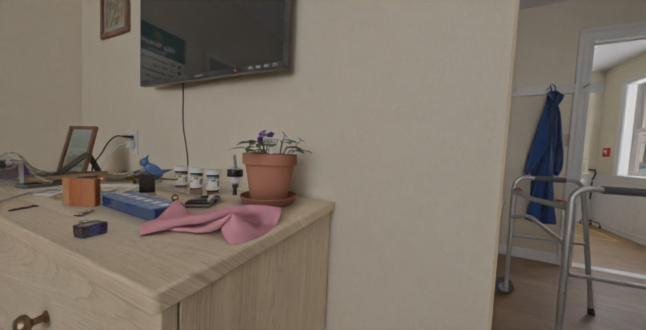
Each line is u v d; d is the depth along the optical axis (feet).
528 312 4.637
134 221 1.321
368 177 2.029
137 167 3.546
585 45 6.505
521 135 7.206
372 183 2.015
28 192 1.866
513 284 5.661
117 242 1.032
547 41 6.884
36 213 1.384
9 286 1.411
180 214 1.389
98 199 1.597
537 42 6.980
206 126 2.875
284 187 1.836
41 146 3.823
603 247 8.472
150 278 0.766
